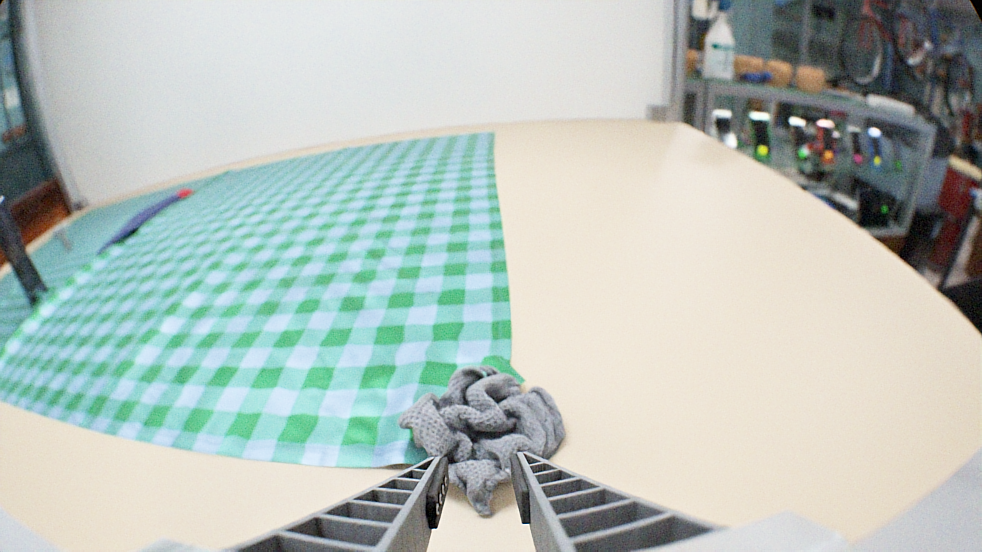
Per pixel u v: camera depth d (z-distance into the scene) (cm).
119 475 15.8
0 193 74.1
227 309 29.8
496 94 79.9
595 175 49.1
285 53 72.7
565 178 48.7
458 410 17.3
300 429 19.3
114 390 21.5
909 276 25.0
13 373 22.7
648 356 22.0
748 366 20.2
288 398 21.3
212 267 35.9
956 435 11.8
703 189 43.7
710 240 33.0
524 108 81.7
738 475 14.8
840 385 17.5
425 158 62.1
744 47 381.2
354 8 68.2
